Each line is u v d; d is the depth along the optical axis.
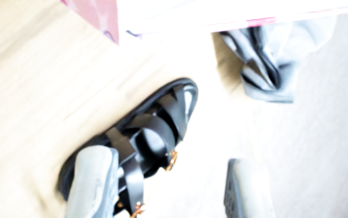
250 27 0.792
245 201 0.152
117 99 0.743
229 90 0.888
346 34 2.722
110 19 0.328
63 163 0.721
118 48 0.714
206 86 0.849
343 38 2.716
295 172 2.862
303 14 0.433
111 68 0.718
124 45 0.328
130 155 0.678
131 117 0.756
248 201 0.152
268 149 2.627
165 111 0.793
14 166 0.674
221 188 2.490
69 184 0.711
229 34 0.809
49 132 0.690
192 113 0.827
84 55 0.684
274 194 2.803
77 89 0.695
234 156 2.470
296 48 0.860
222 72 0.862
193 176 2.331
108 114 0.742
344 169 3.209
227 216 0.164
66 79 0.679
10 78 0.629
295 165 2.838
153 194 0.856
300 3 0.459
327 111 2.858
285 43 0.845
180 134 0.776
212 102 0.871
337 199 3.285
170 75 0.791
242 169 0.163
